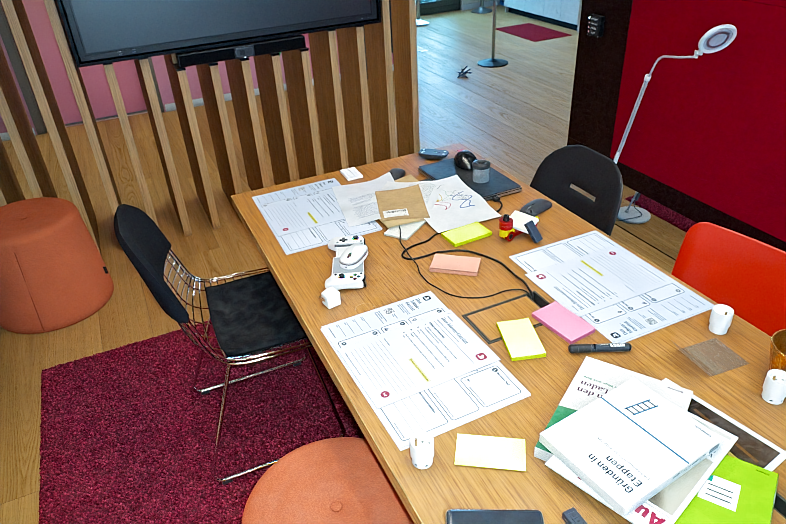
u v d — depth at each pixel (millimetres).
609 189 2004
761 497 1009
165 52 2945
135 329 2762
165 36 2923
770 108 2261
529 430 1189
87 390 2422
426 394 1281
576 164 2146
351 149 3912
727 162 2484
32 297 2681
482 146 4340
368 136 3645
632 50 2773
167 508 1949
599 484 1018
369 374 1339
